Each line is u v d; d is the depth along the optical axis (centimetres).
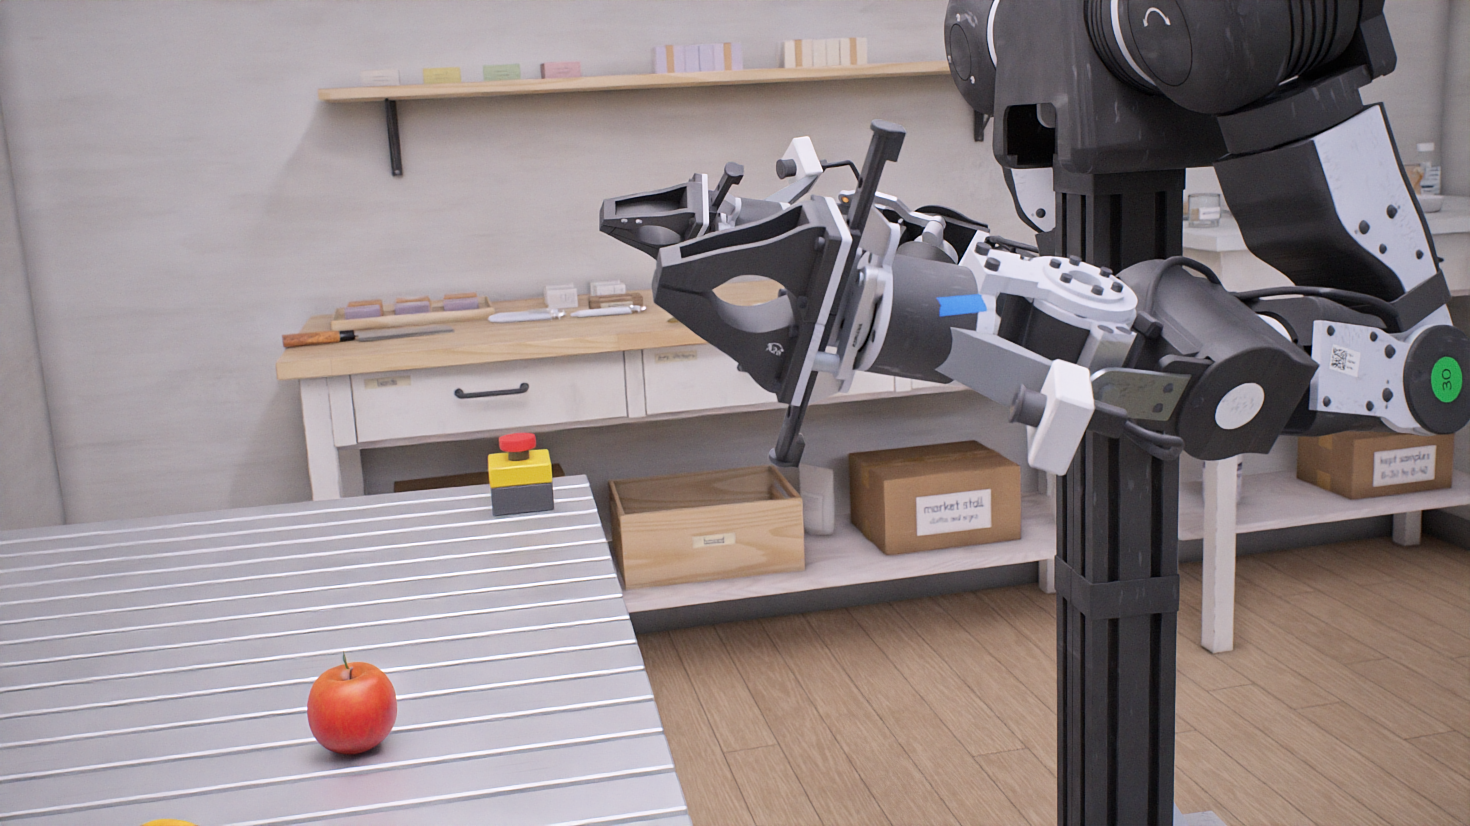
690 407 226.9
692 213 99.0
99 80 249.1
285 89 256.2
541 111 267.1
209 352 261.8
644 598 245.9
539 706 94.2
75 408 258.4
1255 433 62.8
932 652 272.6
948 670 263.4
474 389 218.5
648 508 276.0
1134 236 81.3
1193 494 298.6
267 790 84.0
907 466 268.4
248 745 90.5
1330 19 63.1
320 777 86.0
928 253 101.2
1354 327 64.3
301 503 151.1
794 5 274.1
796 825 208.6
